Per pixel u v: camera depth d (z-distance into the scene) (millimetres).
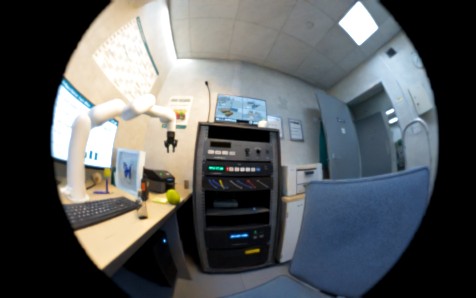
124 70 392
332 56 1073
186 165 1001
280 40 1069
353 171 1119
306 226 259
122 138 559
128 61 390
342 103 1427
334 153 1103
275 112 1403
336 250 131
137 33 297
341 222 167
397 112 452
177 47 1063
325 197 244
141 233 130
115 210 132
